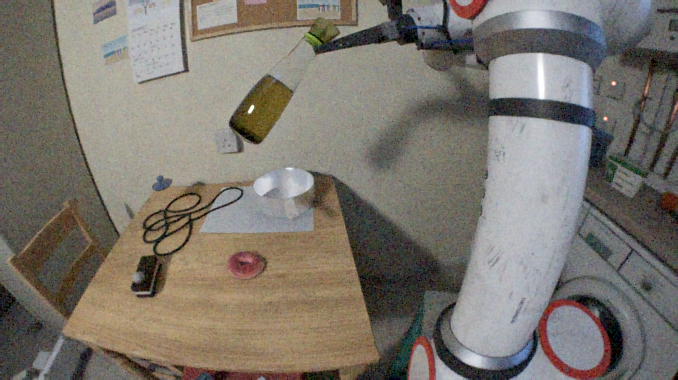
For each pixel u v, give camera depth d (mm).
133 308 440
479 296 164
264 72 842
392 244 1305
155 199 886
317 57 840
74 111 744
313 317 481
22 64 422
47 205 589
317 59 843
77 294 663
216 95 854
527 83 121
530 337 157
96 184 930
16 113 431
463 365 156
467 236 1376
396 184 1128
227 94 859
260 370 367
